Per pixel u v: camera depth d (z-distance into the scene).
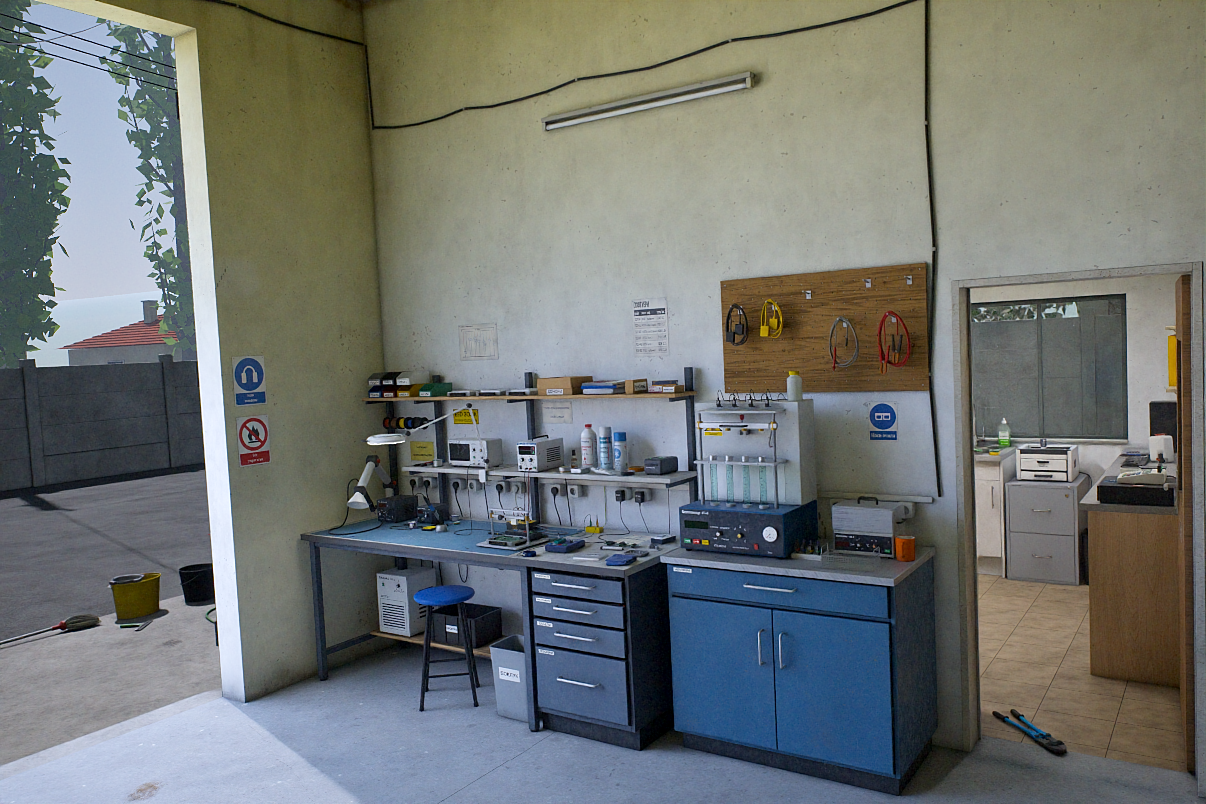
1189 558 3.749
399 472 5.950
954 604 4.079
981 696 4.700
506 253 5.326
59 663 5.958
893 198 4.092
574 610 4.288
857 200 4.181
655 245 4.778
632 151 4.811
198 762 4.366
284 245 5.332
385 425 5.809
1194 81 3.449
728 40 4.452
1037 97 3.745
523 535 4.792
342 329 5.675
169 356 17.281
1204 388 3.505
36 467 15.355
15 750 4.609
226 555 5.093
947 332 4.008
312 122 5.500
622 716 4.228
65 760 4.461
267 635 5.223
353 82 5.758
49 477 15.577
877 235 4.143
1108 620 4.852
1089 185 3.666
